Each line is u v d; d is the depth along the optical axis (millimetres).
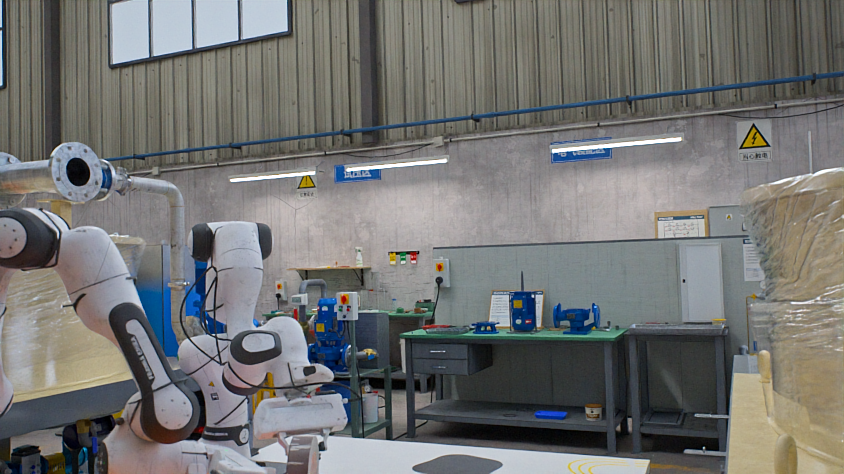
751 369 2637
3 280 1290
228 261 1709
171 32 9643
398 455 2227
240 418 1959
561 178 7379
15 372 2446
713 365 5180
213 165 9207
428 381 7937
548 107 7285
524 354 5755
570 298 5614
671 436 5225
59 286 2585
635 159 7081
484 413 5352
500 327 5655
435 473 2025
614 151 7166
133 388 2747
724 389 4579
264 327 1642
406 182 8102
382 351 5304
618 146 7151
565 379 5616
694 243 5251
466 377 5953
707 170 6807
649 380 5358
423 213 8008
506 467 2064
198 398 3466
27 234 1214
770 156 6586
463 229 7808
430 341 5377
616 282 5473
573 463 2084
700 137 6839
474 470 2043
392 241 8158
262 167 8920
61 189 2558
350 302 4940
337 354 5086
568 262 5627
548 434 5392
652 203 7006
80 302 1274
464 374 5260
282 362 1599
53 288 2565
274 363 1602
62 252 1270
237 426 1947
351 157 8402
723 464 4486
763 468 1358
